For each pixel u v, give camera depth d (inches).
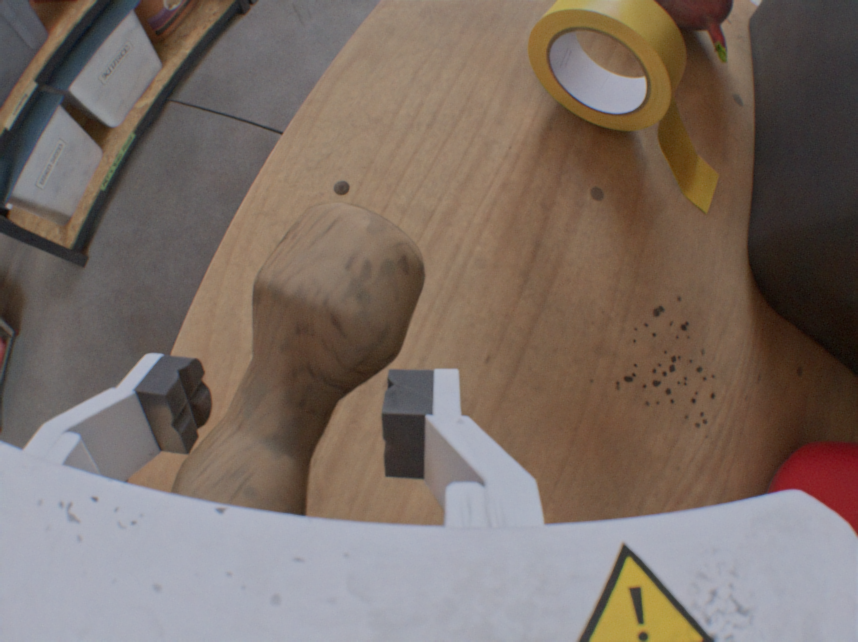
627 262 9.11
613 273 9.06
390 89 9.29
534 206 9.13
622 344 8.89
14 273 42.10
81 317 42.26
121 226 43.80
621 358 8.85
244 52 47.28
